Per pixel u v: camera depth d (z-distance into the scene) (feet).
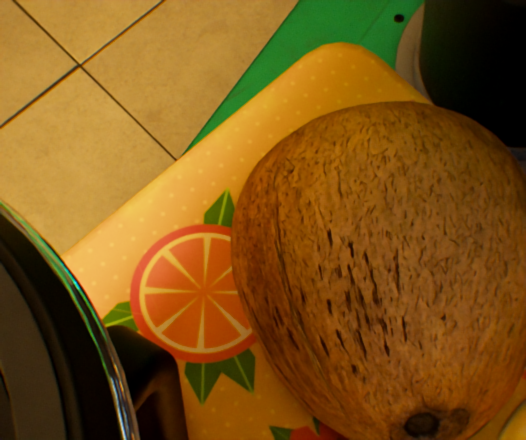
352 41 4.365
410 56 3.897
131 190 4.668
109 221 1.897
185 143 4.734
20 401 0.791
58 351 0.806
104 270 1.865
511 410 1.764
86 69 4.871
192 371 1.801
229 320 1.829
